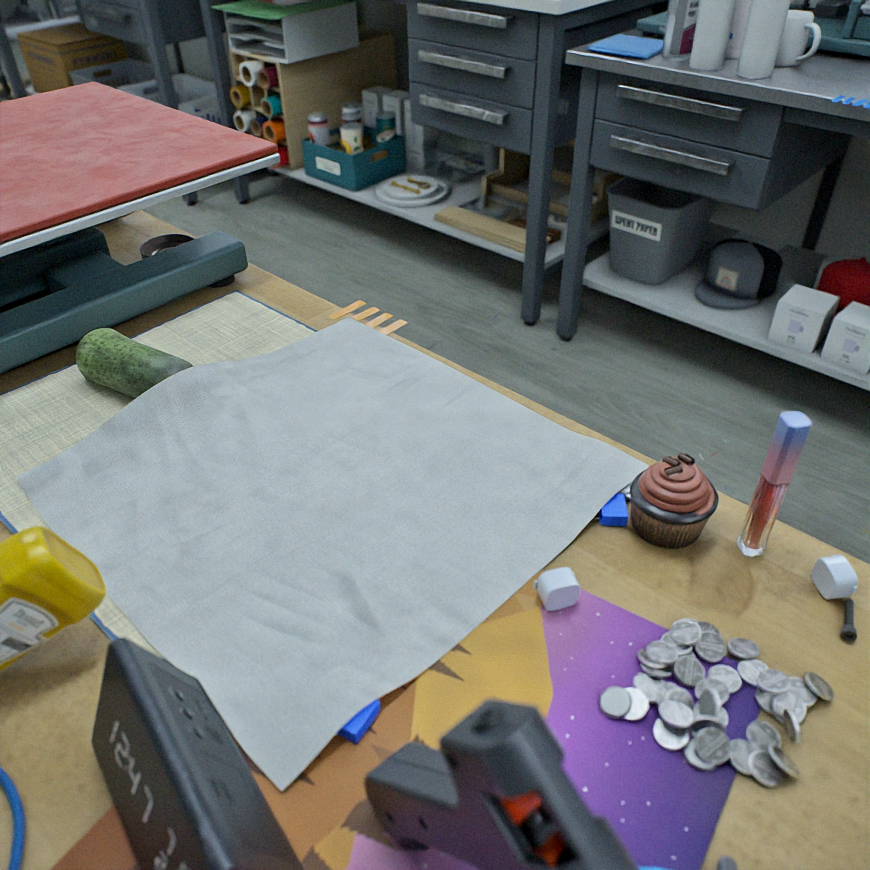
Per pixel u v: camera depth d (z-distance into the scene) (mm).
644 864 409
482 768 302
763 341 1930
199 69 3548
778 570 568
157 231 1052
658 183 1880
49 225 701
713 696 462
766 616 536
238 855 347
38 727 478
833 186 2269
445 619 534
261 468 662
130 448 679
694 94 1699
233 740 459
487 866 335
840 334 1809
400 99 2810
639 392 2109
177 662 505
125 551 589
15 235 683
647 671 490
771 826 425
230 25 2776
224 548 590
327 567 573
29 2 5652
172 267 857
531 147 2067
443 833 359
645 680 488
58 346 791
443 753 324
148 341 828
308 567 574
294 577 566
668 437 1955
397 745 463
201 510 623
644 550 586
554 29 1855
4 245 679
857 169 2212
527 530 602
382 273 2678
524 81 1977
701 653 504
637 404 2066
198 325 852
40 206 717
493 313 2453
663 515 562
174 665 512
